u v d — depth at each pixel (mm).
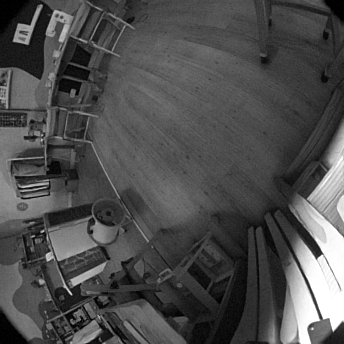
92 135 1863
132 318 198
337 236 83
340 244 72
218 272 756
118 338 290
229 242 664
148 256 1288
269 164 630
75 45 1239
